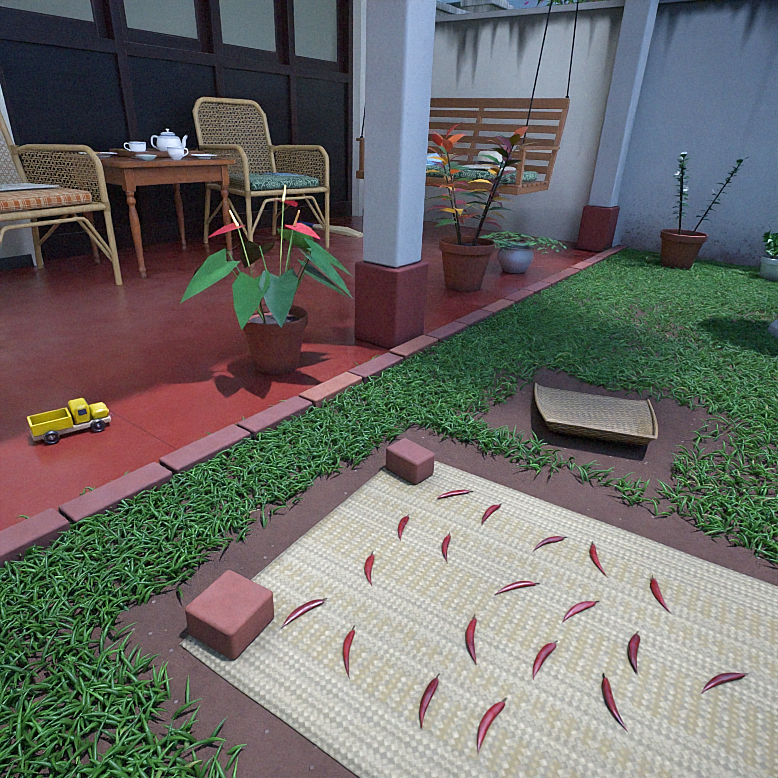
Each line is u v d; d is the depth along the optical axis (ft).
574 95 12.617
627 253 12.304
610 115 11.651
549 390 5.731
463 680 2.679
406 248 6.300
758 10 10.271
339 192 15.921
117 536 3.457
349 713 2.508
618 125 11.623
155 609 3.014
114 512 3.722
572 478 4.302
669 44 11.248
